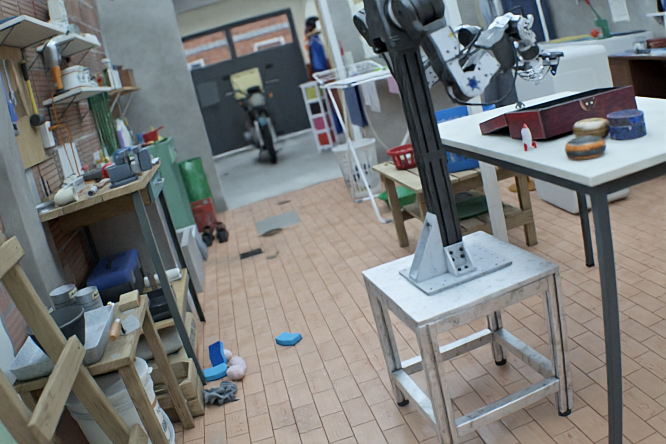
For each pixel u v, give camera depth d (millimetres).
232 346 2761
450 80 1376
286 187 6078
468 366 2101
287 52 10100
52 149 2801
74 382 1446
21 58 2473
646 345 1865
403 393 1850
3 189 1887
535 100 2381
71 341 1430
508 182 4244
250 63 10012
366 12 1542
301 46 10043
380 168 3377
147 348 2460
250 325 2952
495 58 1393
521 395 1604
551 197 3496
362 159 5186
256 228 4783
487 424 1745
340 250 3733
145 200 2510
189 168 5286
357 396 2100
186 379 2185
